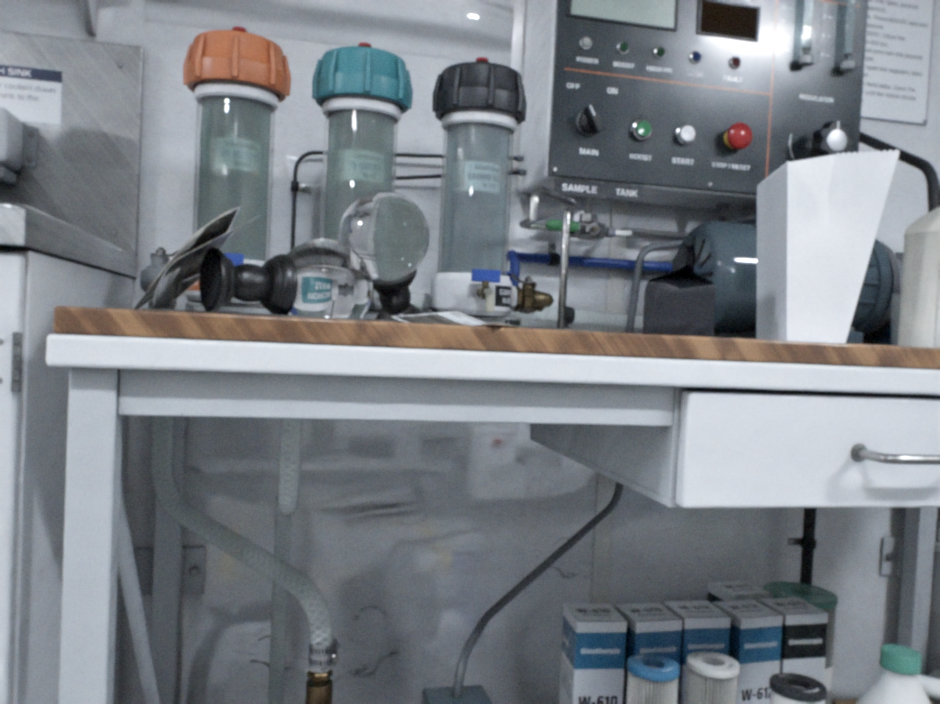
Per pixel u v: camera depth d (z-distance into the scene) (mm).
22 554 715
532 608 1371
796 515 1478
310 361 681
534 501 1364
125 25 1191
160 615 1186
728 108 1249
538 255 1313
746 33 1247
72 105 1167
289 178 1252
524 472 1358
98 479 668
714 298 883
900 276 1249
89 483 667
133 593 884
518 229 1338
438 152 1302
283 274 784
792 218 888
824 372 792
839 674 1513
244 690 1270
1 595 691
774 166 1271
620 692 1153
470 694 1040
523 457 1356
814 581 1492
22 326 696
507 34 1308
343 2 1220
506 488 1352
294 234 1240
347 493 1293
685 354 760
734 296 1158
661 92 1223
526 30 1313
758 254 1026
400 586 1319
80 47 1166
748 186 1262
